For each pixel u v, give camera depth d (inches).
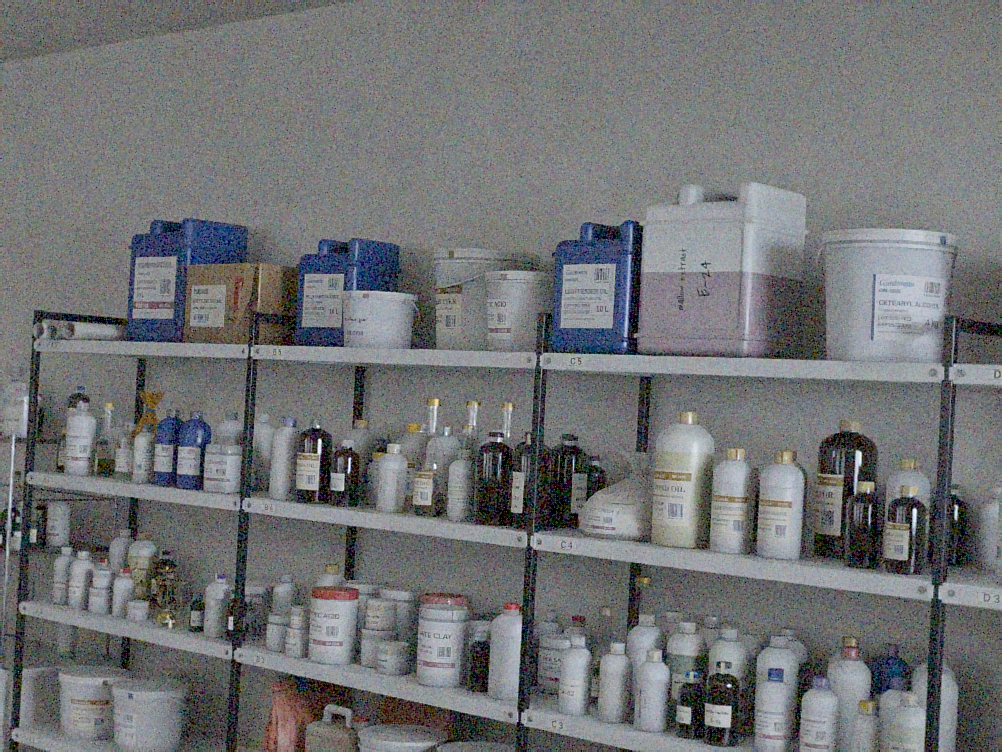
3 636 209.82
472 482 162.46
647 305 145.73
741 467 141.66
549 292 157.24
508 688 156.42
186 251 196.04
